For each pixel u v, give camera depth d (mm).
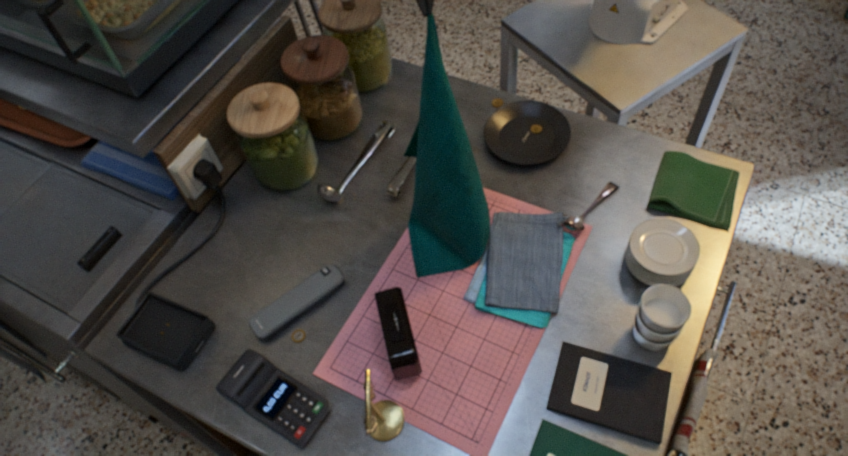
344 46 1187
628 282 1055
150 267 1174
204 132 1147
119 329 1039
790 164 2227
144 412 1768
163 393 1008
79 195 1237
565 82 1384
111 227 1157
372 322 1045
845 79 2435
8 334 1333
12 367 2012
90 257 1124
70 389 1954
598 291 1050
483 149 1245
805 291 1950
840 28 2598
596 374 958
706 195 1133
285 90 1131
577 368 966
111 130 1053
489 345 1007
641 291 1044
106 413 1902
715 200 1126
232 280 1118
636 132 1238
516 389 963
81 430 1877
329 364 1010
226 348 1044
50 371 1192
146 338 1040
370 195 1202
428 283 1079
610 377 954
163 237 1177
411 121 1303
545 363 987
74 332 1063
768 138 2300
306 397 956
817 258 2011
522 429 933
